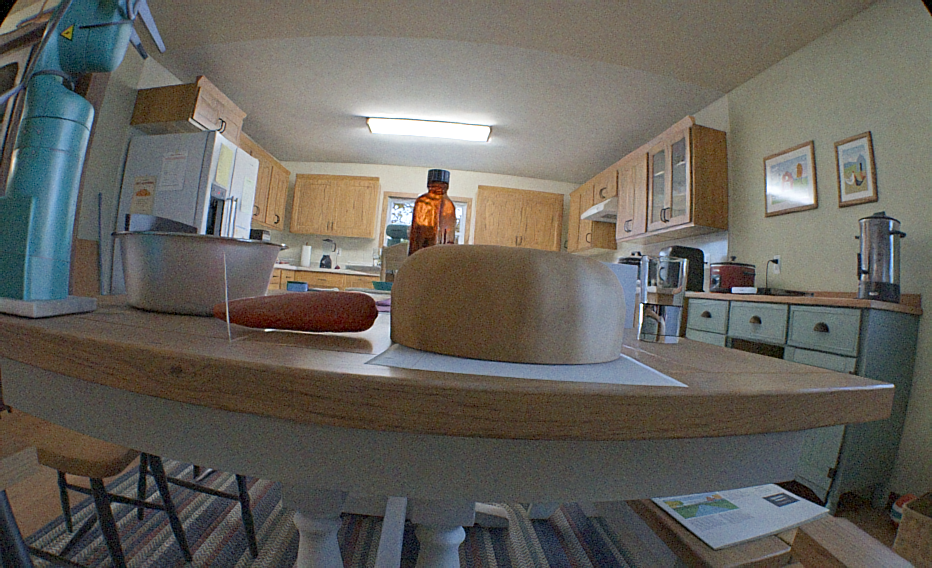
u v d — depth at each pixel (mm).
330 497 563
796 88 2193
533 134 4796
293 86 3721
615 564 1283
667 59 2731
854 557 153
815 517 609
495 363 362
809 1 1598
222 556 1089
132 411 330
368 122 4582
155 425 332
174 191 2821
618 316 413
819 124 2029
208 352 281
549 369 351
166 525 1161
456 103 4093
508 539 1456
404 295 416
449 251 402
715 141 3077
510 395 280
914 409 1306
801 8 1688
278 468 341
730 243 3067
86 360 260
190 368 266
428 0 2379
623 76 3133
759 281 2695
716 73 2752
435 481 349
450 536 589
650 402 287
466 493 351
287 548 1225
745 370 395
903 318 1332
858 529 180
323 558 577
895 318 1327
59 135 302
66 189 326
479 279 374
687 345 632
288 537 1291
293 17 2526
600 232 5373
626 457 359
